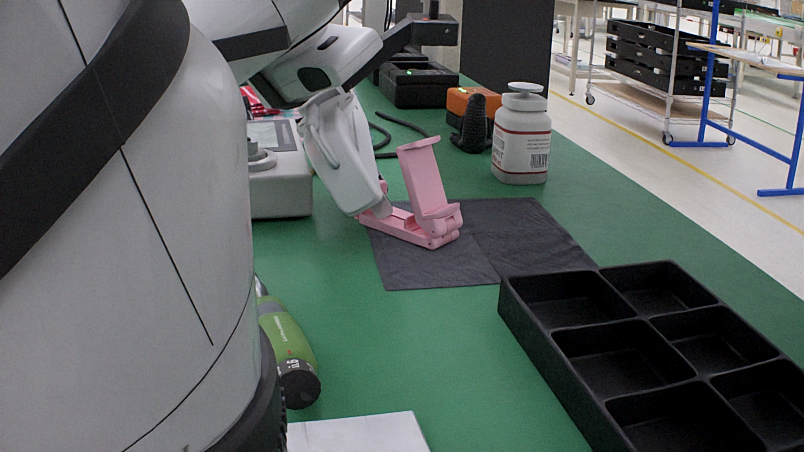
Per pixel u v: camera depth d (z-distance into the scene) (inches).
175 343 5.02
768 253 96.03
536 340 17.23
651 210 28.59
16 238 3.73
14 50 3.39
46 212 3.82
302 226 25.60
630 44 166.28
